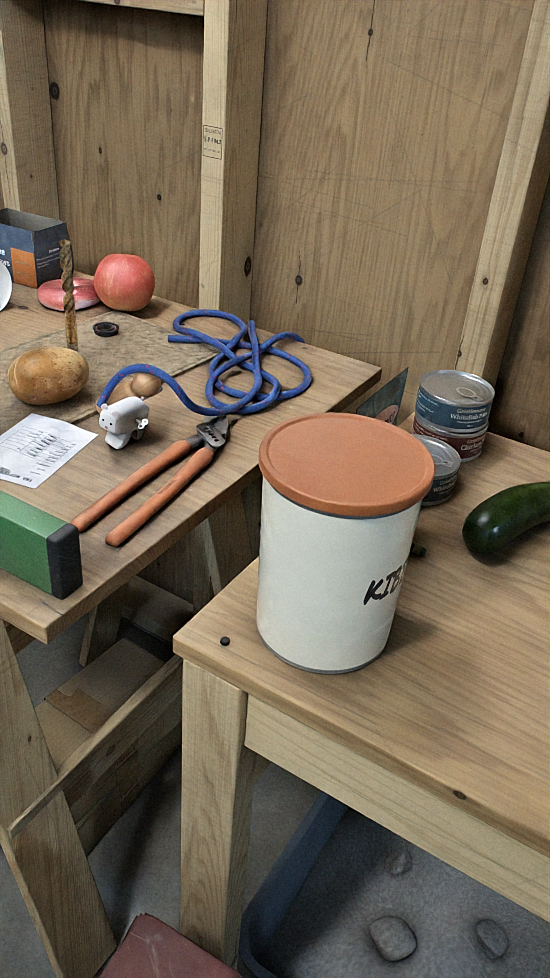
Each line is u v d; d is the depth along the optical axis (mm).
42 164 1287
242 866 801
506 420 1083
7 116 1205
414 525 565
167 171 1199
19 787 905
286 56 1020
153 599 1654
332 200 1075
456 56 912
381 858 1198
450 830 575
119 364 943
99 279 1049
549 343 1004
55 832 966
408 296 1079
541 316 994
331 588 559
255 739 656
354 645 597
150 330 1037
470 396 877
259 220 1151
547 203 931
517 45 874
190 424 844
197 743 689
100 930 1067
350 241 1088
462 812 559
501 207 875
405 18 923
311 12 978
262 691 603
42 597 603
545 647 656
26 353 813
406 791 581
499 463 904
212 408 823
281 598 586
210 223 1092
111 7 1124
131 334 1021
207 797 721
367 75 976
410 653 638
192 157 1164
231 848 746
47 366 804
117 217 1292
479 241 993
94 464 764
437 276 1044
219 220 1082
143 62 1136
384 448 578
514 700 605
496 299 924
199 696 654
